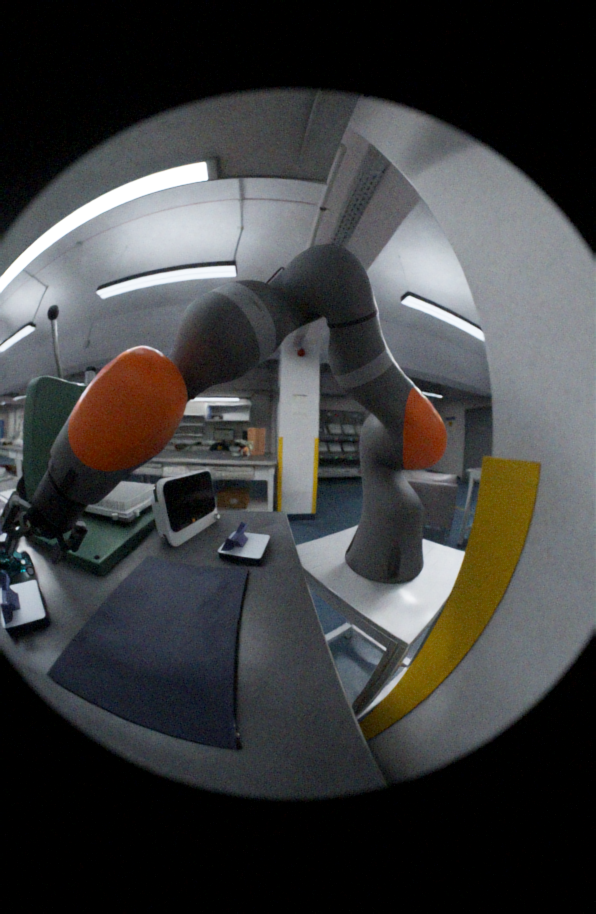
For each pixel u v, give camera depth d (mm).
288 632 209
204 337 221
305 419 2614
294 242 1509
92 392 146
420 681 108
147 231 1010
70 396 323
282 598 281
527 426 86
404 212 550
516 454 96
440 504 1602
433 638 127
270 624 223
